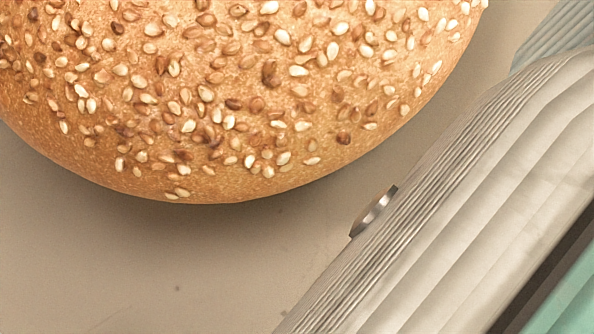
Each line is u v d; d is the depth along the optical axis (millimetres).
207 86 158
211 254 179
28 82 169
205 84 158
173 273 180
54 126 169
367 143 168
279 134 161
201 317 176
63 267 184
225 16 156
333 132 164
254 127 161
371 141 169
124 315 179
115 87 161
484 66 180
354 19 158
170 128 161
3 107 175
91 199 188
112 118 163
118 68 160
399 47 162
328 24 157
